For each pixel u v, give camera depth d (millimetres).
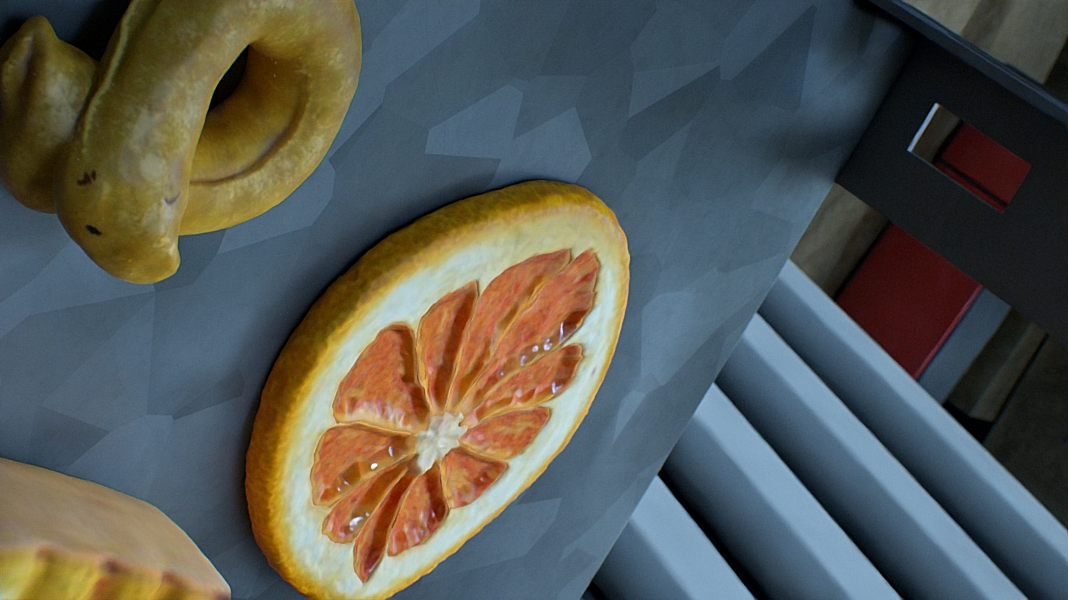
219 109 194
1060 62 1350
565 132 251
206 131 190
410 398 254
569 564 335
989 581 652
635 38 250
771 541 599
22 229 187
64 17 174
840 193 1107
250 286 220
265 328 227
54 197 172
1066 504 1369
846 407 748
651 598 537
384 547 267
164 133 173
